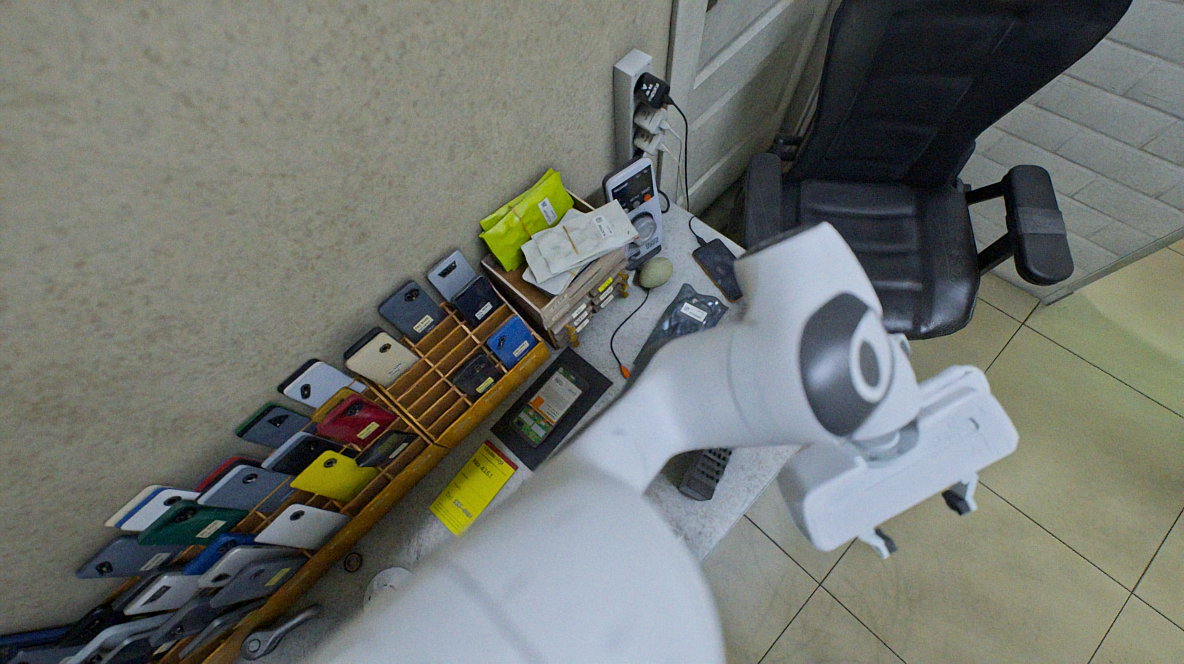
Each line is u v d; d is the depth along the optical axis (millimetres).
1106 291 1532
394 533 807
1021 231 945
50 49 297
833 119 1067
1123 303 1510
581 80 679
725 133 1363
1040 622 1226
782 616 1306
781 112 1599
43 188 338
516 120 637
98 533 585
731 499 757
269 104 407
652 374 343
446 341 780
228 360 555
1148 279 1529
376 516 795
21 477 467
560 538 137
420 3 443
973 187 1445
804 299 286
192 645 613
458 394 807
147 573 606
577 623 116
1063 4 806
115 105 336
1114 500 1308
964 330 1544
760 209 1043
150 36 326
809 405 256
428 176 590
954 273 1076
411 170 565
